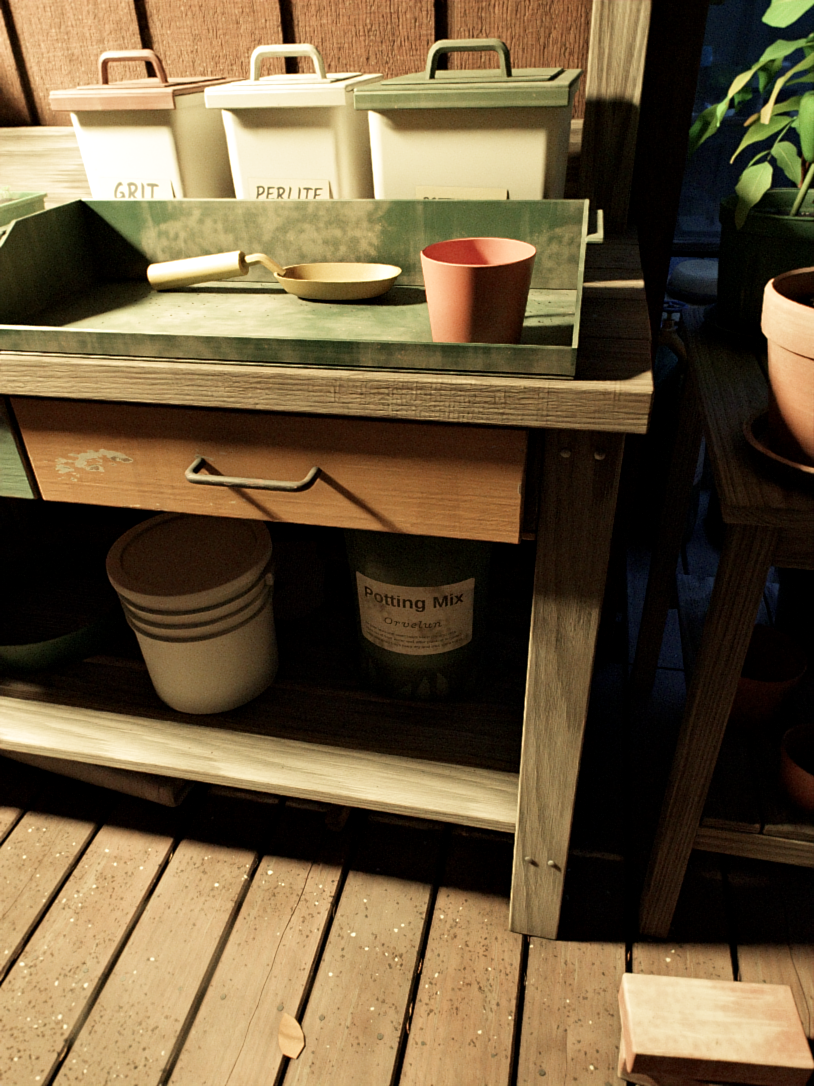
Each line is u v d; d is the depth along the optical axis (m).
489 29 1.056
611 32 0.953
